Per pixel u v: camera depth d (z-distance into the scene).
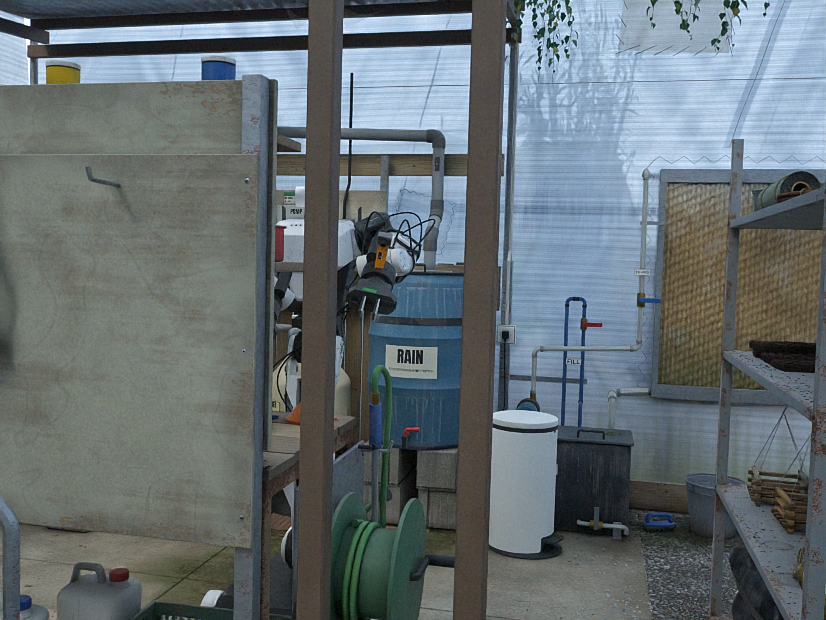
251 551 1.571
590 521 3.878
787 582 1.839
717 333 4.233
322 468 1.455
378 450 2.132
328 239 1.433
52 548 3.521
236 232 1.534
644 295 4.124
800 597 1.756
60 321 1.627
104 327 1.605
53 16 4.795
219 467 1.564
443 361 3.875
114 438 1.612
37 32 4.783
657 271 4.268
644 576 3.392
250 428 1.546
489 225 1.298
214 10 4.626
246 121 1.532
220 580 3.225
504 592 3.185
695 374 4.264
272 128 1.563
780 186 2.106
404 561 1.797
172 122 1.609
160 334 1.579
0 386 1.665
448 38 4.362
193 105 1.597
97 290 1.605
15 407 1.659
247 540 1.559
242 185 1.527
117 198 1.586
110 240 1.593
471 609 1.335
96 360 1.613
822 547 1.514
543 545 3.692
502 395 4.353
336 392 4.040
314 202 1.435
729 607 3.115
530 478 3.555
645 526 4.004
